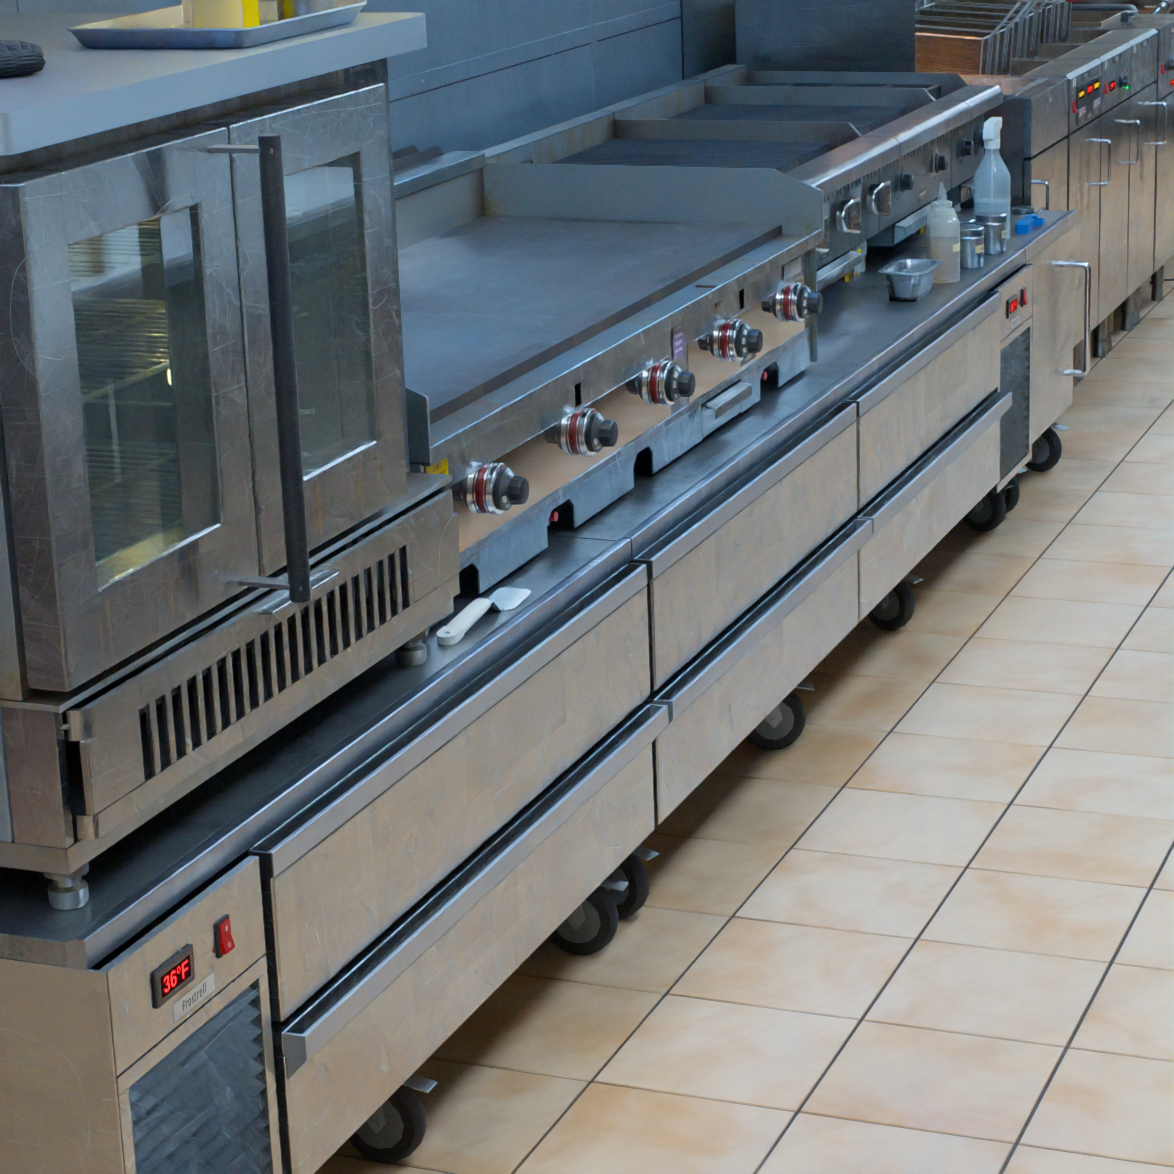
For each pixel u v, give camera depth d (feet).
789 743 17.309
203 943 10.153
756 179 17.545
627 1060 13.342
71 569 9.360
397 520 11.690
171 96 9.790
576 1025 13.726
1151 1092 12.839
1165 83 28.698
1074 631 19.401
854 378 17.488
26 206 8.956
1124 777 16.683
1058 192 24.518
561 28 21.661
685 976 14.225
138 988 9.746
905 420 18.310
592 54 22.253
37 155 9.323
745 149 20.315
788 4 23.878
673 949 14.546
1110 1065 13.113
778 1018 13.720
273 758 11.225
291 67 10.583
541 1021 13.784
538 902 13.033
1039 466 23.514
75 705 10.362
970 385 19.830
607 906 14.372
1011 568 20.900
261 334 10.457
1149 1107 12.701
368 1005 11.415
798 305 17.162
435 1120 12.829
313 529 10.962
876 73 23.403
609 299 15.392
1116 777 16.688
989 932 14.611
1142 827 15.918
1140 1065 13.101
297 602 10.364
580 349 14.475
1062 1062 13.161
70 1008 9.623
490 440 13.195
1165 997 13.790
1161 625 19.457
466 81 20.121
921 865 15.502
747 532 15.470
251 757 11.246
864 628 19.656
